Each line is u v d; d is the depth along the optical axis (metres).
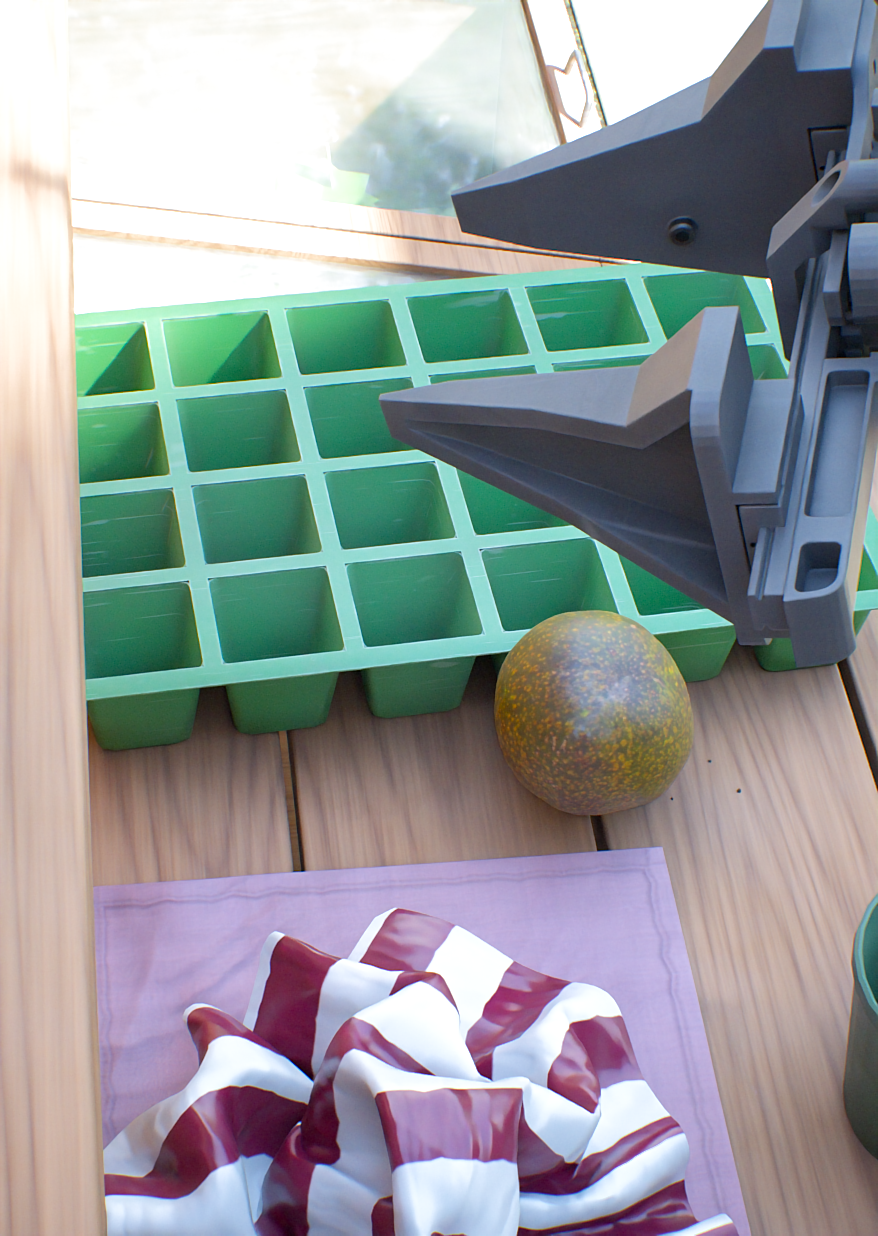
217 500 0.938
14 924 0.372
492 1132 0.703
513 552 0.919
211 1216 0.700
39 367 0.464
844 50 0.464
